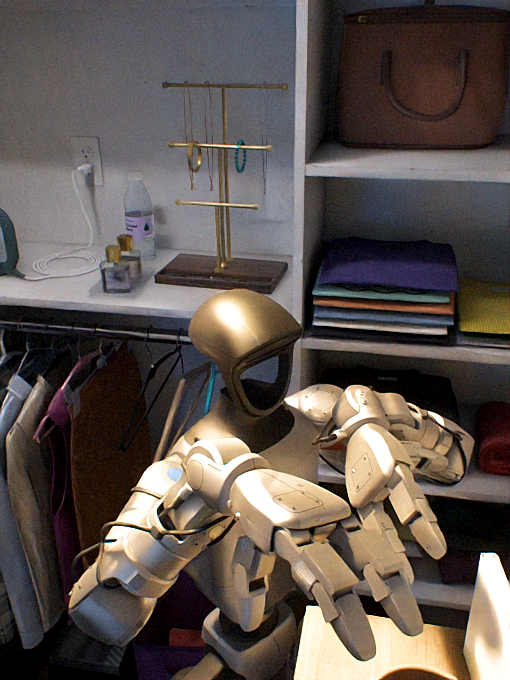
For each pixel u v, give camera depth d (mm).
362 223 1501
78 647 1771
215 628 1042
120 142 1532
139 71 1449
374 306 1227
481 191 1416
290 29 1347
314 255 1374
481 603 721
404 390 1447
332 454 1423
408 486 683
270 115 1434
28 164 1605
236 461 552
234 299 788
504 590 685
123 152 1541
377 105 1194
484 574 712
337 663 781
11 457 1340
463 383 1634
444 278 1202
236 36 1375
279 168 1483
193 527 584
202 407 1834
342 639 439
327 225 1521
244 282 1368
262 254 1579
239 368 776
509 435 1385
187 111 1467
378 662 782
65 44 1455
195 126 1479
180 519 586
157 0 1357
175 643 1852
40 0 1405
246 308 774
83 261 1555
